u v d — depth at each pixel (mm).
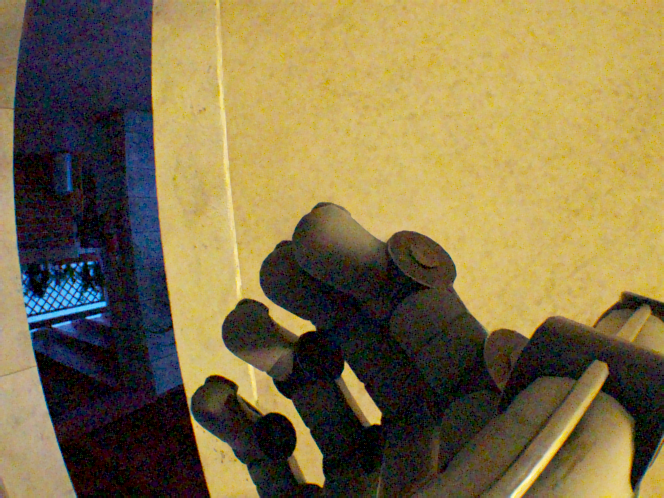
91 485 1828
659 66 143
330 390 85
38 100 1977
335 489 74
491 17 178
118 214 2510
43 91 1884
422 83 199
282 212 245
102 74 1902
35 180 3010
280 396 260
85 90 2042
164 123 283
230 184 262
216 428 83
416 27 197
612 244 165
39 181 3047
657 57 143
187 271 284
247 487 283
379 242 68
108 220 2618
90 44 1559
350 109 219
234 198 261
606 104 159
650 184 154
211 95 260
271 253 85
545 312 183
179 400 3098
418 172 206
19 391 844
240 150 256
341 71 219
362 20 210
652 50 143
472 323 59
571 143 170
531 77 174
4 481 737
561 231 176
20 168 2862
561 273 178
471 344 58
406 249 68
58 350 4206
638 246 159
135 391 2656
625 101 154
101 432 2255
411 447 65
